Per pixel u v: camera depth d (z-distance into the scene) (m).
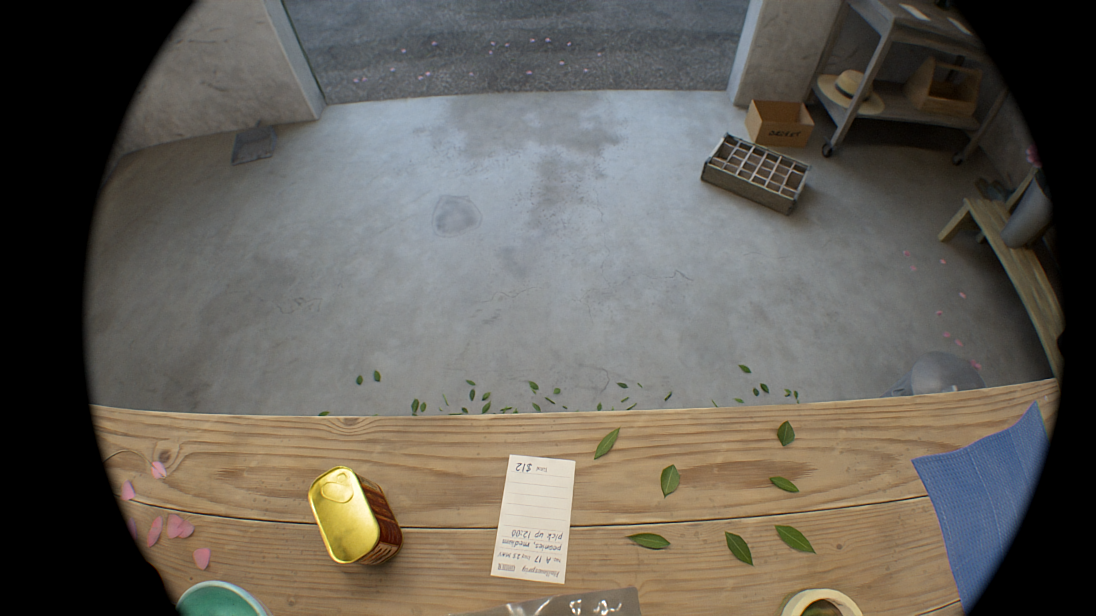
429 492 0.520
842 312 1.720
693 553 0.482
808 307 1.734
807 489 0.517
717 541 0.488
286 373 1.585
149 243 1.975
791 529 0.489
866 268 1.844
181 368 1.591
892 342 1.642
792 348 1.634
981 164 2.294
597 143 2.302
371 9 3.390
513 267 1.851
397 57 2.874
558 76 2.678
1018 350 1.610
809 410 0.573
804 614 0.442
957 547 0.464
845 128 2.055
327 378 1.575
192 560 0.462
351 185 2.147
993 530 0.470
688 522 0.502
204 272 1.858
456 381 1.569
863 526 0.490
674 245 1.913
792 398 1.525
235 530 0.487
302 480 0.524
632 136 2.334
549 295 1.772
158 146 2.461
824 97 2.184
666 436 0.557
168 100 2.219
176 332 1.683
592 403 1.522
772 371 1.583
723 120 2.423
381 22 3.224
